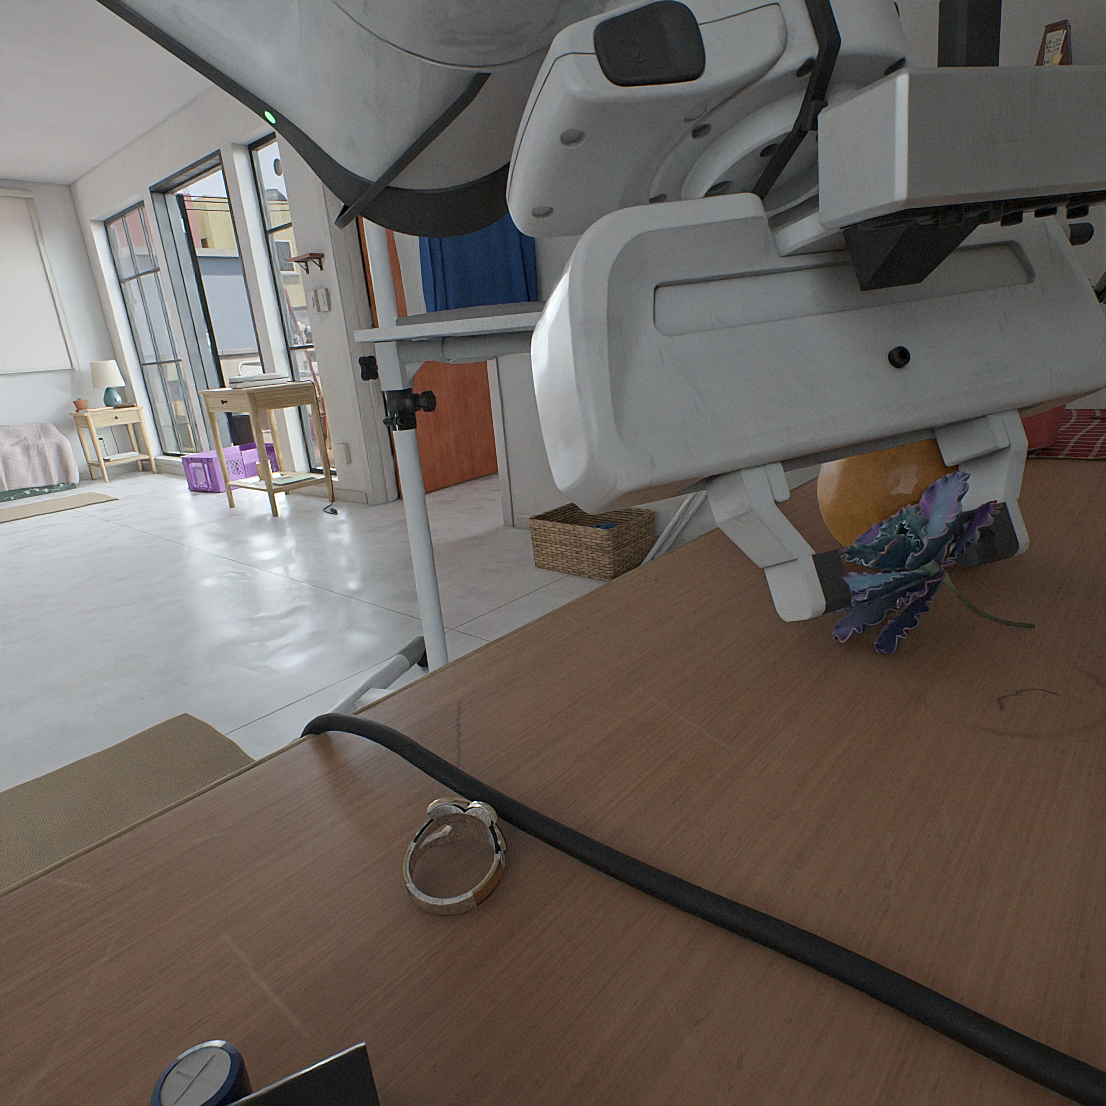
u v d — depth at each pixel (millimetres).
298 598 2605
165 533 3830
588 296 179
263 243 4226
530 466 3160
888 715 185
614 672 221
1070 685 192
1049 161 151
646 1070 102
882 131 141
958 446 238
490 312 1027
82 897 145
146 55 3501
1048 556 287
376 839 155
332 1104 74
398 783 174
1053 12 1621
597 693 209
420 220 292
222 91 3914
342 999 117
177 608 2611
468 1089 101
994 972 112
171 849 157
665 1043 105
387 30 212
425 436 4212
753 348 196
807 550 201
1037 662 205
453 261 2481
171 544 3577
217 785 181
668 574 305
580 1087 100
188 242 5028
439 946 126
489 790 156
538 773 173
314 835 158
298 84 269
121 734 1732
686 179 228
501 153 271
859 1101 95
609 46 181
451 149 257
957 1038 100
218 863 152
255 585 2801
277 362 4397
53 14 3032
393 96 235
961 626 232
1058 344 229
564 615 270
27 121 4248
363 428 3937
